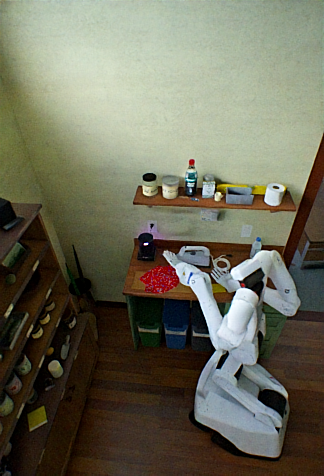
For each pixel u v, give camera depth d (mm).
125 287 2013
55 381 1810
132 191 2017
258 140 1686
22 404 1464
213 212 2015
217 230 2161
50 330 1774
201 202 1803
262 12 1302
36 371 1589
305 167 1762
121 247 2388
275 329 2119
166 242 2274
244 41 1380
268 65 1434
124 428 2135
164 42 1419
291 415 2170
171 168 1868
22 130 1806
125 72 1527
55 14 1392
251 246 2205
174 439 2075
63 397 1799
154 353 2567
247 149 1729
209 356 2533
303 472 1917
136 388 2347
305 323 2749
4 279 1445
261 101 1547
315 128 1606
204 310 1467
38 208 1495
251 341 1424
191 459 1985
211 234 2192
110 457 2006
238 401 1983
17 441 1575
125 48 1454
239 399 1853
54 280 1753
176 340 2479
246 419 1832
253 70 1456
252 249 2131
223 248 2250
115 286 2737
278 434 1883
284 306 1489
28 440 1577
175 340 2481
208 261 2097
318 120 1577
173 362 2501
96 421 2175
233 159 1781
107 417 2193
